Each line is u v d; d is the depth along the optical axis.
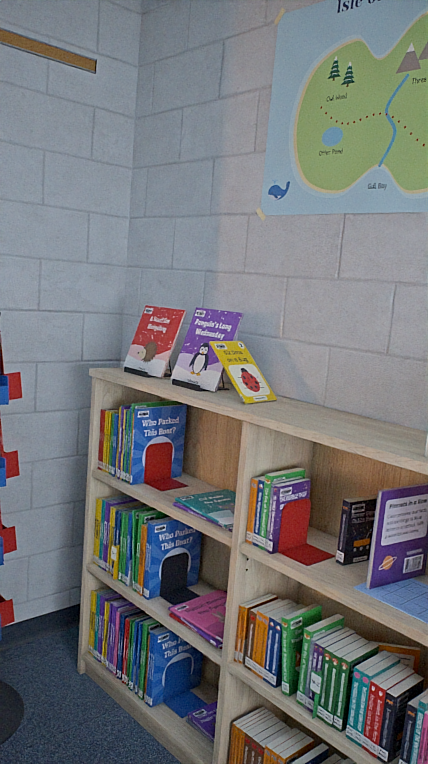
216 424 2.314
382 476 1.808
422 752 1.449
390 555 1.620
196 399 1.919
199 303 2.399
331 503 1.945
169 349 2.240
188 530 2.294
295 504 1.800
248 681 1.826
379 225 1.815
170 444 2.346
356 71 1.847
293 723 2.096
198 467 2.397
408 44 1.723
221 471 2.304
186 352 2.176
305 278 2.025
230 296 2.274
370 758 1.540
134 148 2.660
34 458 2.602
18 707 2.274
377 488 1.822
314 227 1.986
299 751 1.815
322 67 1.935
